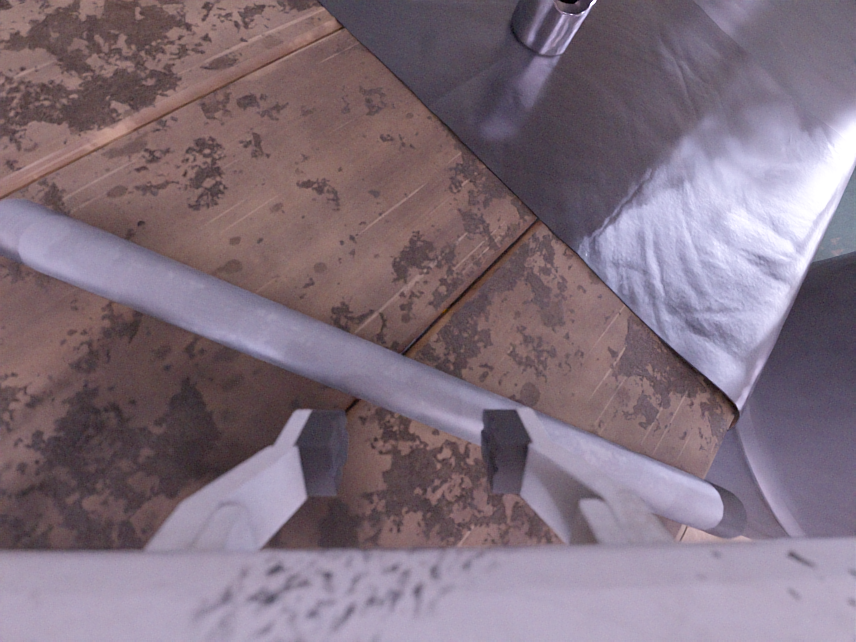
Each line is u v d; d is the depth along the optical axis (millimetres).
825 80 256
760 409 500
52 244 93
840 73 263
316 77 151
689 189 188
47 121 120
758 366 163
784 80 243
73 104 123
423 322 134
